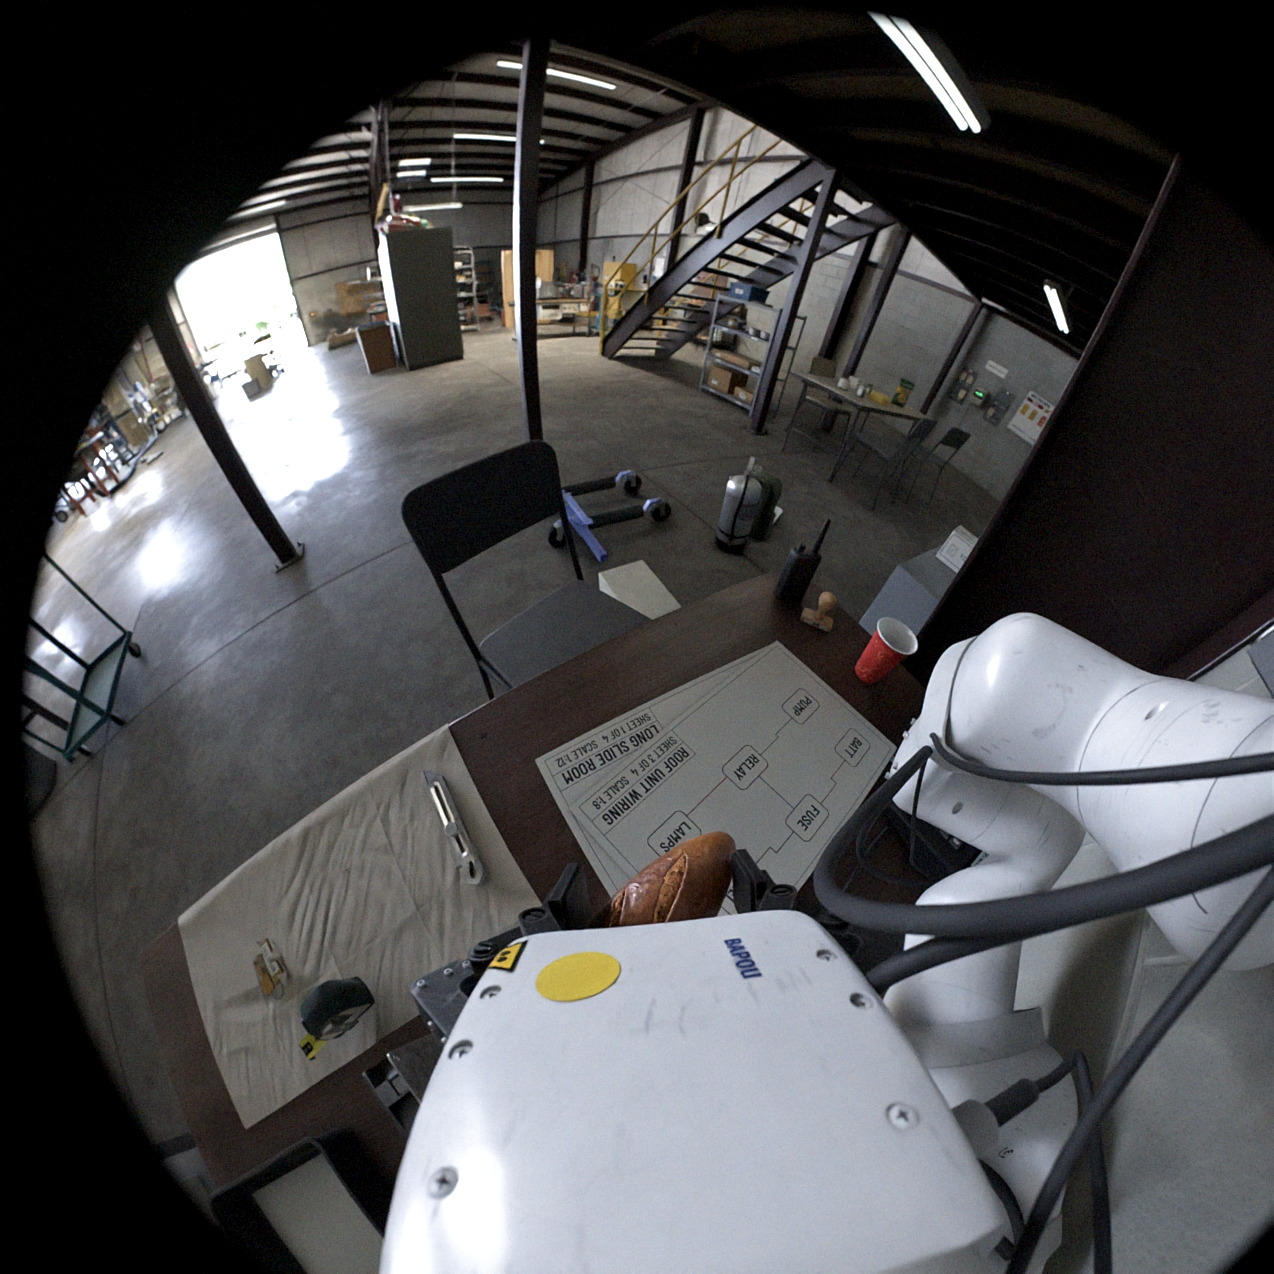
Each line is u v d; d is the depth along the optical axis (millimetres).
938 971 177
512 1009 59
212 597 951
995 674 140
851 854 488
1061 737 129
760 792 498
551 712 480
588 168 3802
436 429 2125
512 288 4490
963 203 1061
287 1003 203
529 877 377
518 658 810
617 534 1807
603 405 2805
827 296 4139
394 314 2443
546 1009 60
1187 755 65
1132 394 288
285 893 259
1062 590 555
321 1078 182
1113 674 121
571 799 431
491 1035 51
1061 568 537
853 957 101
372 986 259
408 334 2547
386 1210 122
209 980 160
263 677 931
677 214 4109
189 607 867
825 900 87
